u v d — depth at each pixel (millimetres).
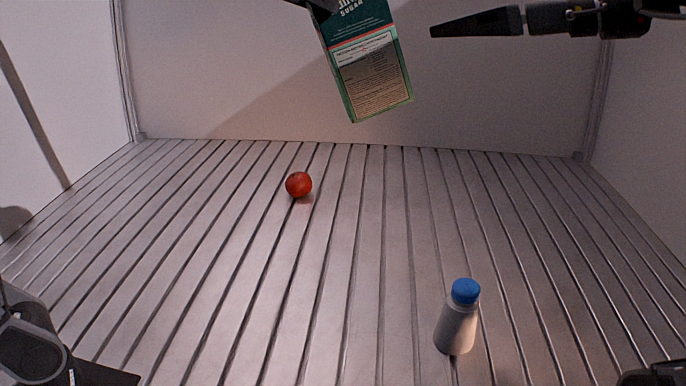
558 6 333
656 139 789
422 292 652
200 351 549
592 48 1000
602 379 466
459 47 1063
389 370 514
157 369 501
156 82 1206
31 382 309
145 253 751
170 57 1161
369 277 688
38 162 856
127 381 436
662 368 250
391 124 1199
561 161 1149
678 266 673
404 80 505
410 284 672
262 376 516
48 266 680
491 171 1072
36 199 857
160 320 583
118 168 1095
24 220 815
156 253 738
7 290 329
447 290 655
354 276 708
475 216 887
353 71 481
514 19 340
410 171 1066
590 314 594
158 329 566
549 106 1108
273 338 579
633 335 529
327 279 683
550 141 1160
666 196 749
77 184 1004
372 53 472
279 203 913
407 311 614
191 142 1266
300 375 520
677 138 709
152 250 746
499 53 1055
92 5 976
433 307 620
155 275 680
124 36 1132
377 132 1217
